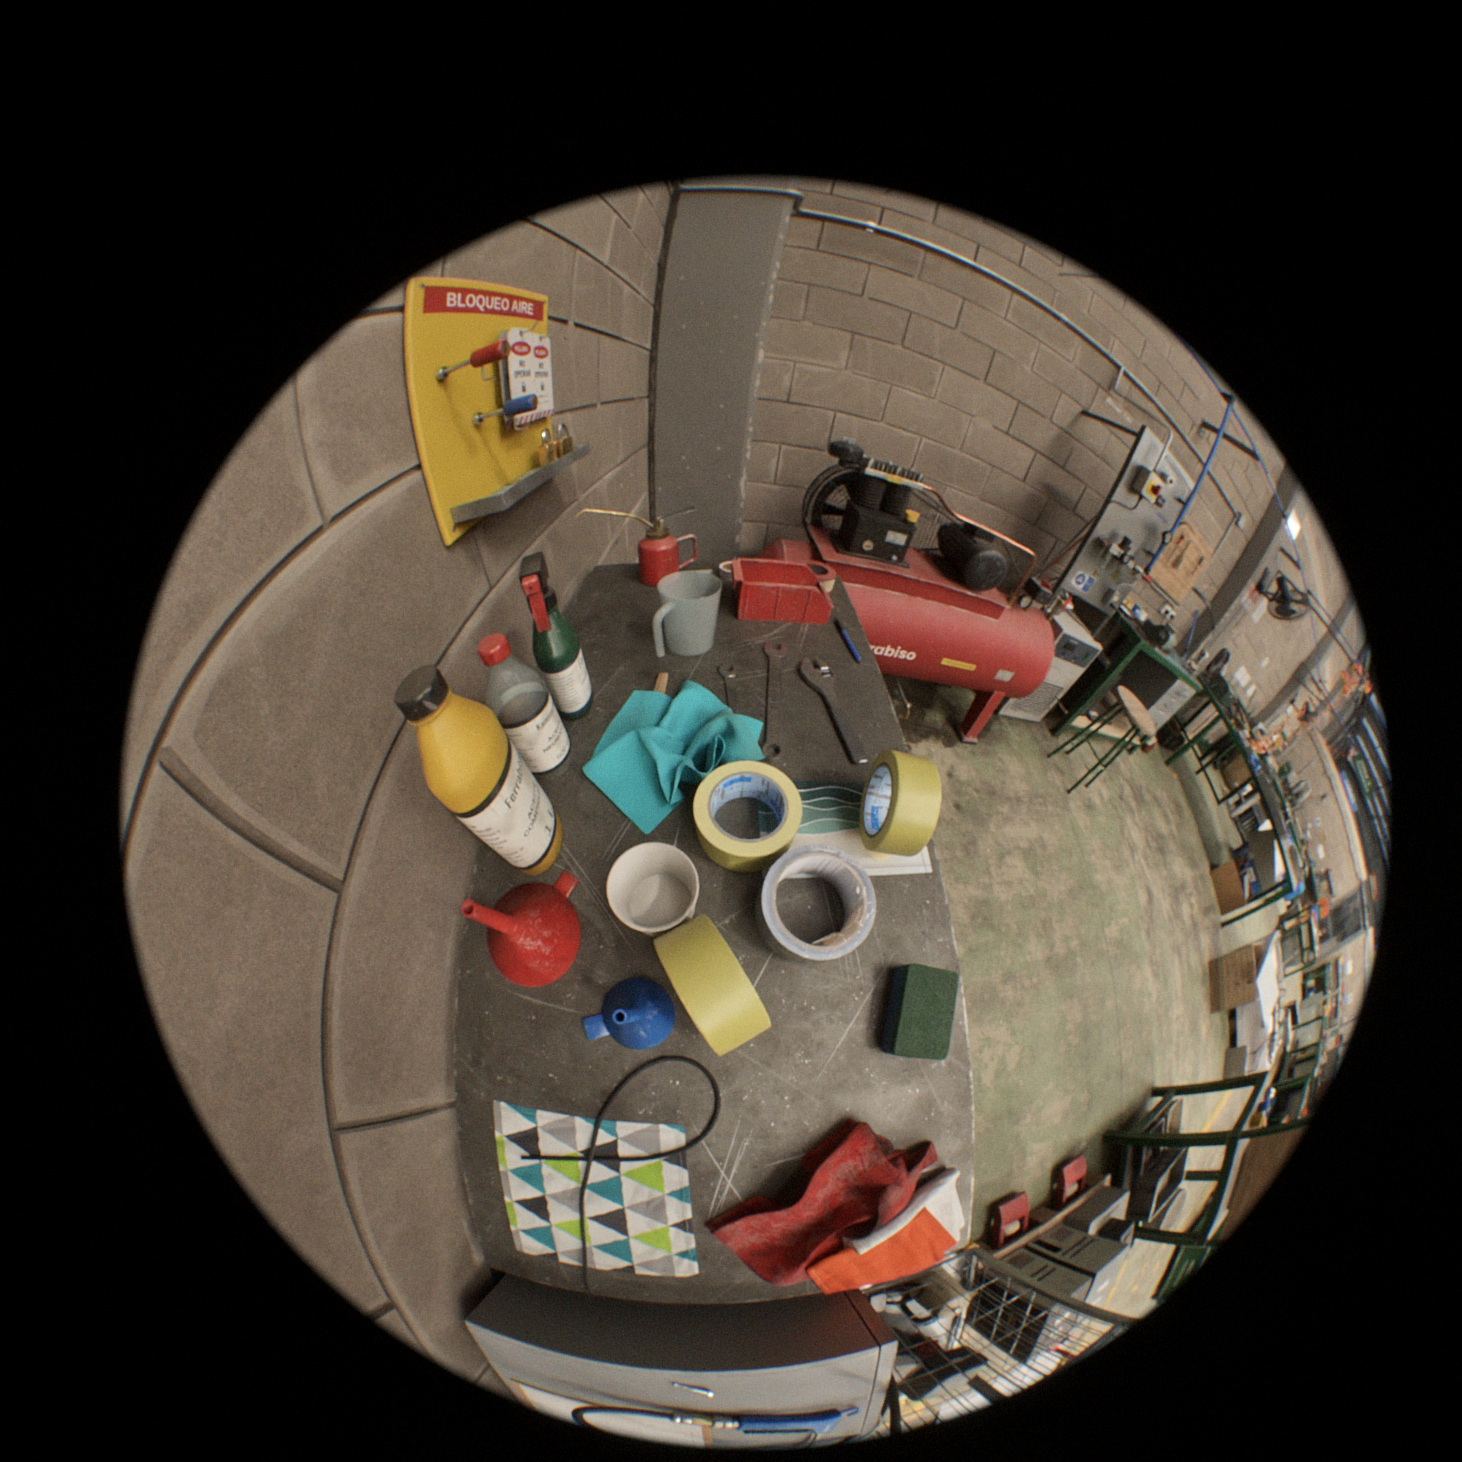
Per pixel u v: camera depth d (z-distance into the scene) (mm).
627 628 572
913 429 963
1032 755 1805
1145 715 1248
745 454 1007
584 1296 146
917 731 1735
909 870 418
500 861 365
